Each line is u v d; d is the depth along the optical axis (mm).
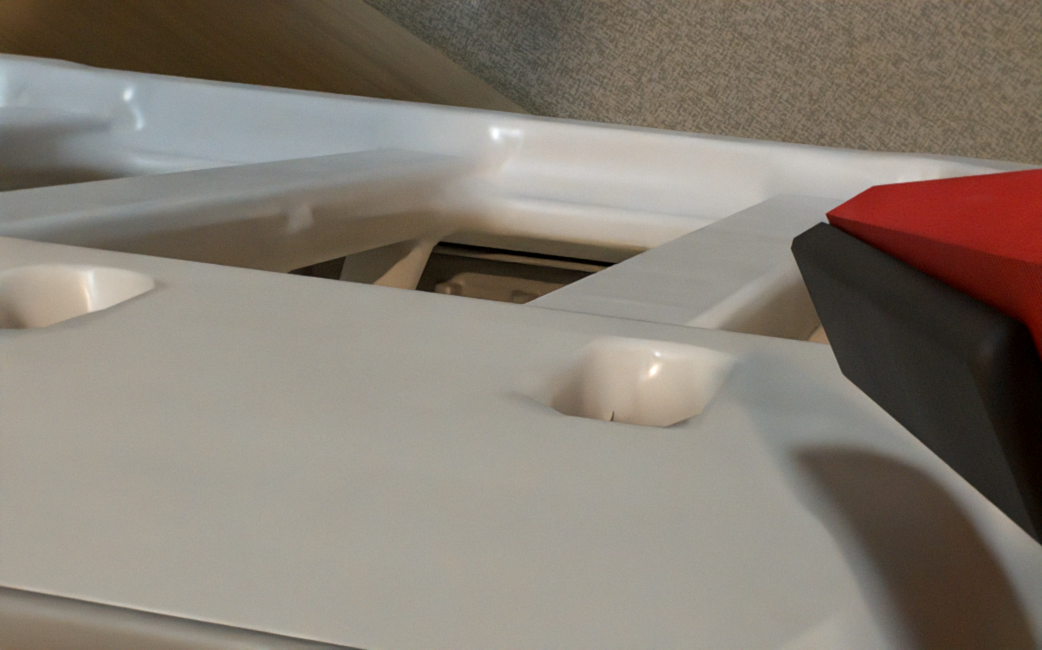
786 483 94
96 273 132
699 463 97
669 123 622
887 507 92
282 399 102
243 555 78
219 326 118
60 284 132
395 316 125
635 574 79
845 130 609
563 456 96
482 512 86
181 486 86
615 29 611
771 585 79
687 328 129
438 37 628
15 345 109
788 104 609
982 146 600
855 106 604
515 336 122
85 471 87
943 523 91
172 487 86
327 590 74
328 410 101
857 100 603
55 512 81
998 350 63
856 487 95
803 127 612
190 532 80
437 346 117
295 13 744
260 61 720
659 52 611
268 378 106
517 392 108
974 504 95
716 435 102
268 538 80
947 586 84
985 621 84
